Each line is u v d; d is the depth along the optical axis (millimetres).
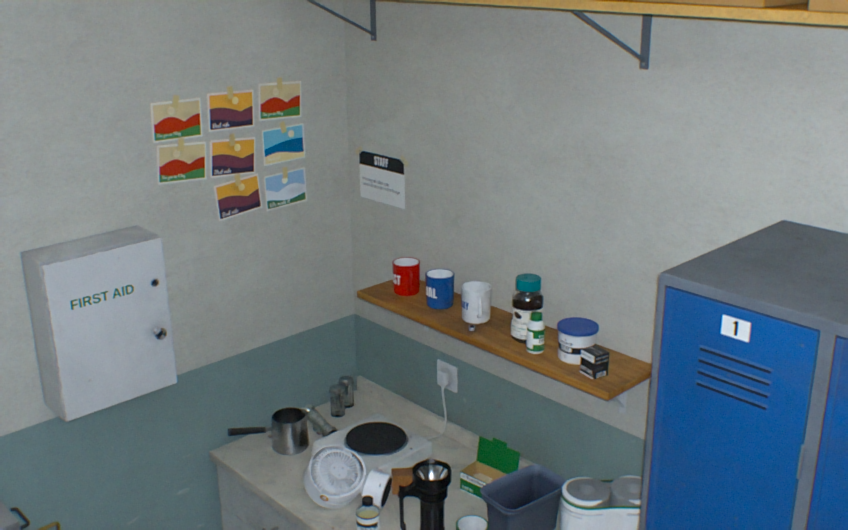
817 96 1784
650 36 2024
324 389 3100
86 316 2298
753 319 1497
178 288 2626
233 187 2669
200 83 2519
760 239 1772
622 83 2109
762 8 1480
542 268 2427
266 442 2851
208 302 2706
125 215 2461
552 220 2362
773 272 1600
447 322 2489
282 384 2971
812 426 1461
